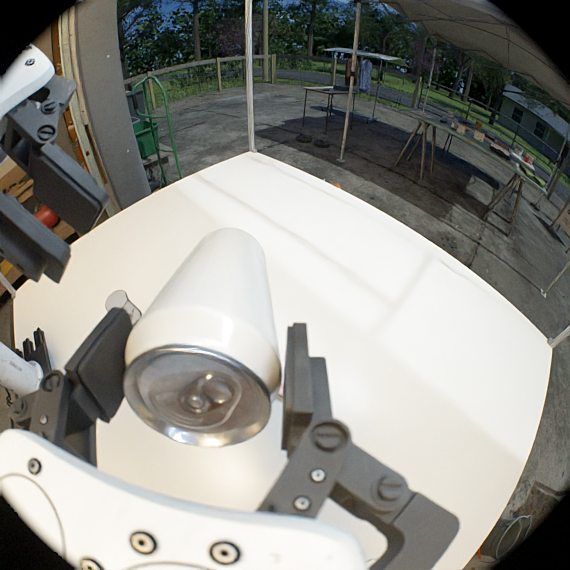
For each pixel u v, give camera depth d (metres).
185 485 0.342
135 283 0.628
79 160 1.773
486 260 1.862
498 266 1.824
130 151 1.132
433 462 0.362
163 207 0.849
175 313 0.079
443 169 3.063
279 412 0.446
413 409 0.440
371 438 0.410
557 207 3.344
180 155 2.977
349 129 3.773
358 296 0.617
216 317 0.081
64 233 1.634
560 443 0.722
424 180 2.713
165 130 3.891
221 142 3.214
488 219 2.318
